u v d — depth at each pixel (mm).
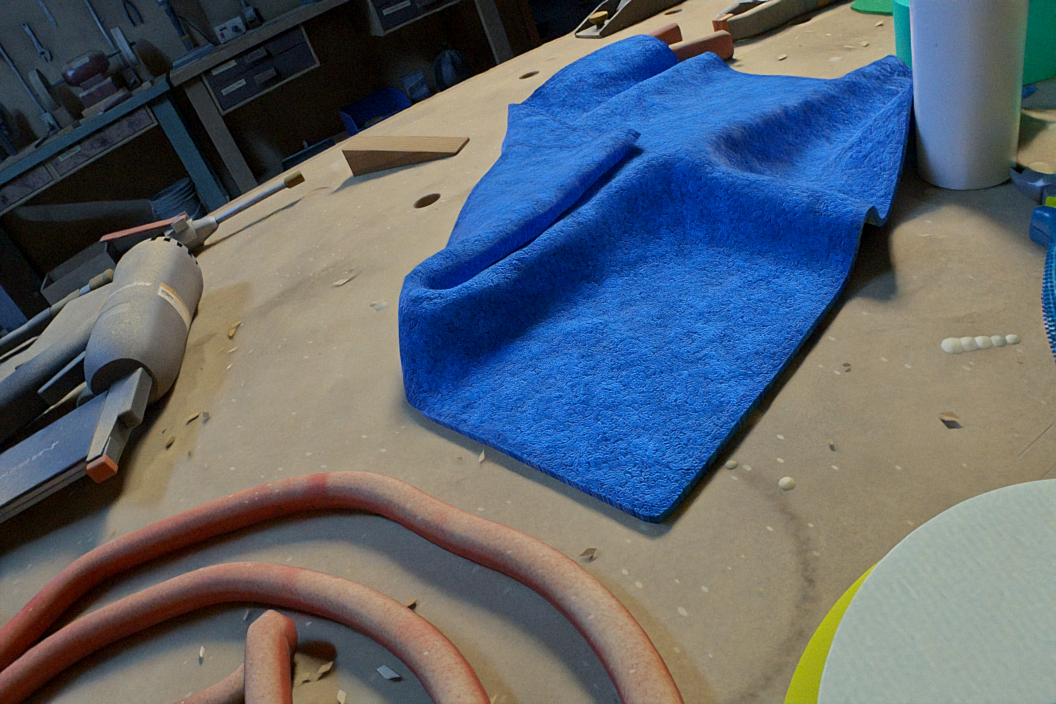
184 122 3385
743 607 194
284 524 288
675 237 335
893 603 147
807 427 236
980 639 134
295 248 531
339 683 218
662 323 298
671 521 226
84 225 3415
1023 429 202
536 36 4045
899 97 319
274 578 244
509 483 264
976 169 299
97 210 3414
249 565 254
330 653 229
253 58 2904
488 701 189
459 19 3769
